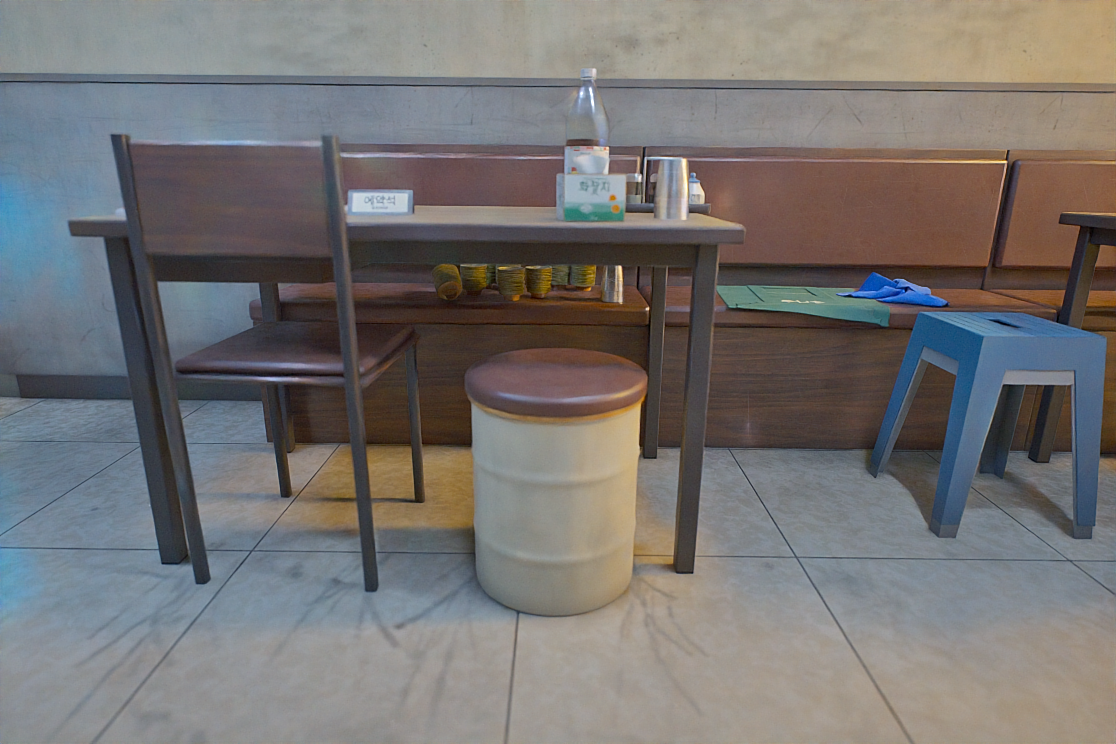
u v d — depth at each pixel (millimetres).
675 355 1951
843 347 1941
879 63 2096
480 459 1235
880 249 2165
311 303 1889
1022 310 1884
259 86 2124
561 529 1190
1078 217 1752
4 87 2129
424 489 1683
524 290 2107
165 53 2101
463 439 2030
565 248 1207
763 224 2145
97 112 2149
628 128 2152
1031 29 2066
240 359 1243
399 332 1471
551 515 1182
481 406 1184
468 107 2137
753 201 2125
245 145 1063
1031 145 2158
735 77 2110
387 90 2124
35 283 2306
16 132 2167
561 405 1112
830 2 2048
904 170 2096
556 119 2146
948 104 2125
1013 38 2073
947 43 2078
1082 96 2116
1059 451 2029
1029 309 1888
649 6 2055
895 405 1767
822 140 2158
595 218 1210
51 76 2116
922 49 2084
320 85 2122
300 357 1261
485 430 1203
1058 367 1457
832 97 2122
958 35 2072
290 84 2121
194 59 2105
